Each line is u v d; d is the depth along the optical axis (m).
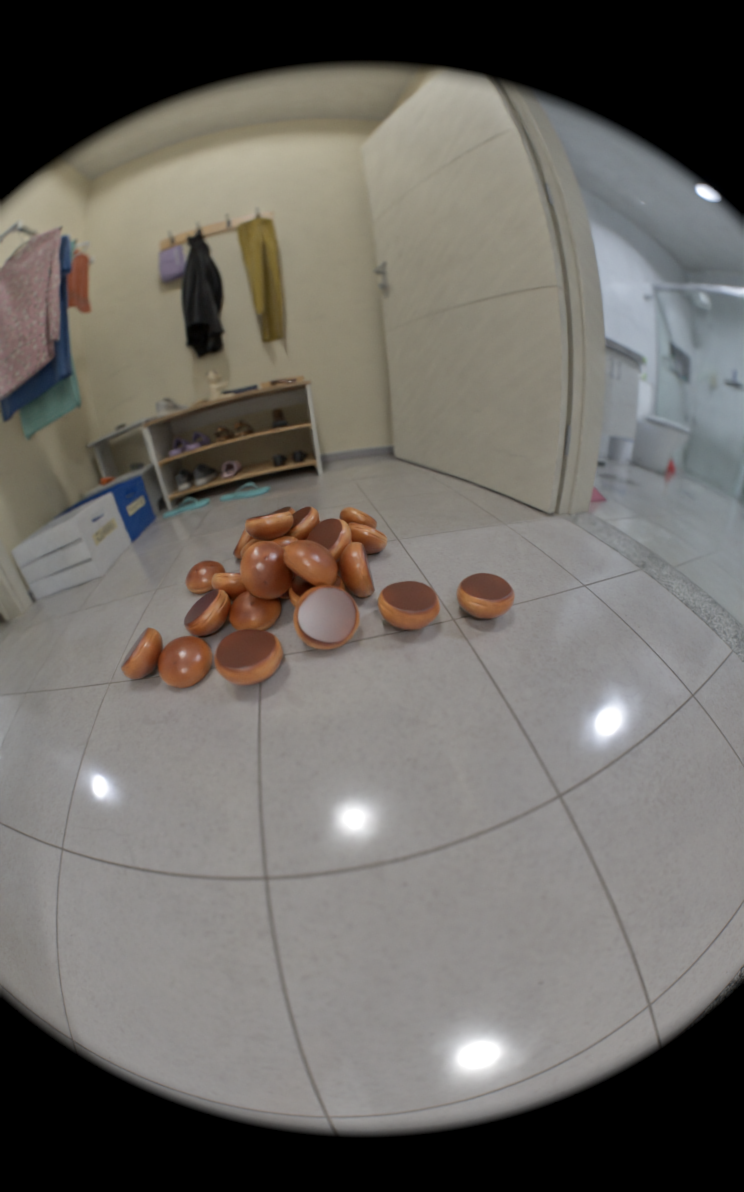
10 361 0.295
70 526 0.660
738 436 1.205
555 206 0.214
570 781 0.250
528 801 0.246
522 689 0.364
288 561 0.451
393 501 0.972
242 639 0.415
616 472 1.383
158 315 0.905
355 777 0.298
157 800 0.264
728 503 1.130
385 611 0.449
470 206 0.371
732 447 1.343
